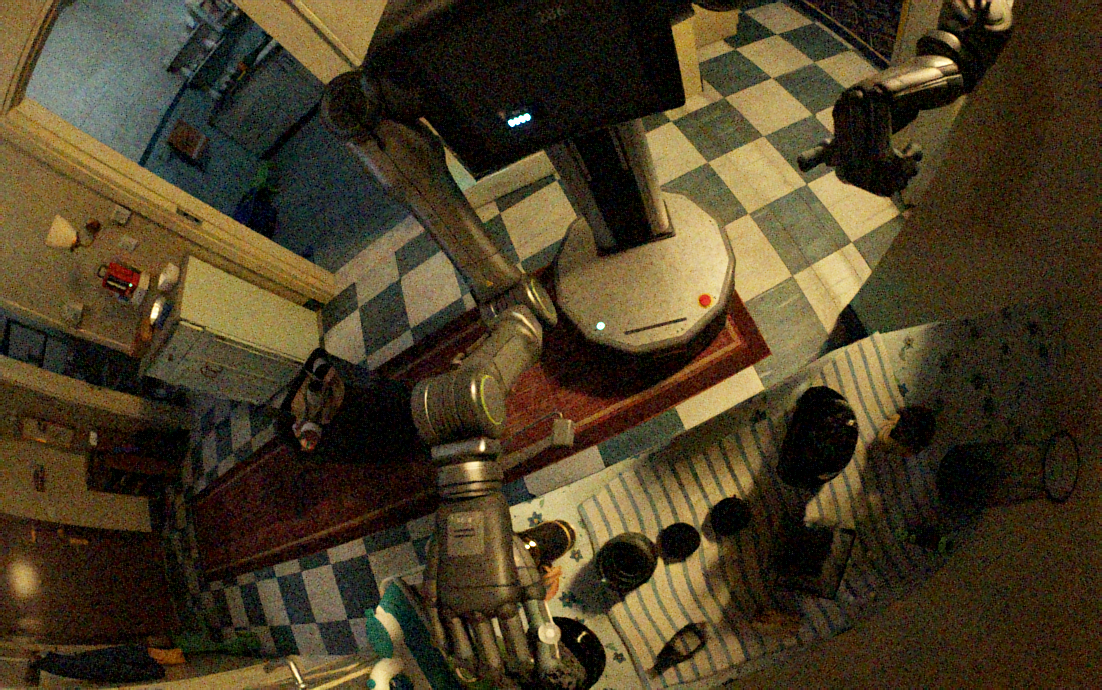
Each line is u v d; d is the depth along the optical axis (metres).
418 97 0.470
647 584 0.461
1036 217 0.299
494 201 1.890
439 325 1.805
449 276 1.861
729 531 0.435
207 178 2.401
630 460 0.517
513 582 0.305
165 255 1.329
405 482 1.657
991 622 0.212
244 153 2.930
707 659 0.401
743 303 1.360
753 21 1.672
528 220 1.785
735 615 0.409
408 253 2.007
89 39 1.086
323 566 1.715
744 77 1.597
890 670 0.283
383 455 1.600
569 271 1.339
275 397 2.158
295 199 2.704
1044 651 0.105
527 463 1.488
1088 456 0.249
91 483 1.917
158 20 1.614
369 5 0.868
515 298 0.661
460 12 0.362
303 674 0.821
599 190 1.016
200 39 2.050
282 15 0.779
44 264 0.857
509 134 0.565
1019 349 0.330
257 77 2.440
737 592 0.418
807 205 1.356
